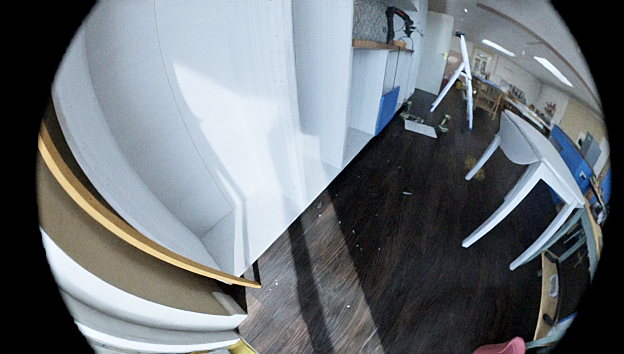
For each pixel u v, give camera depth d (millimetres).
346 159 1264
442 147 1594
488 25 1659
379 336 538
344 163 1232
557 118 1792
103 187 144
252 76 543
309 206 1084
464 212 1000
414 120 2030
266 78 510
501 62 3707
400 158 1435
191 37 359
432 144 1625
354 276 768
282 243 901
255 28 388
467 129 2007
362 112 1449
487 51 3916
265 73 498
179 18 270
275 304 660
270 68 471
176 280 363
